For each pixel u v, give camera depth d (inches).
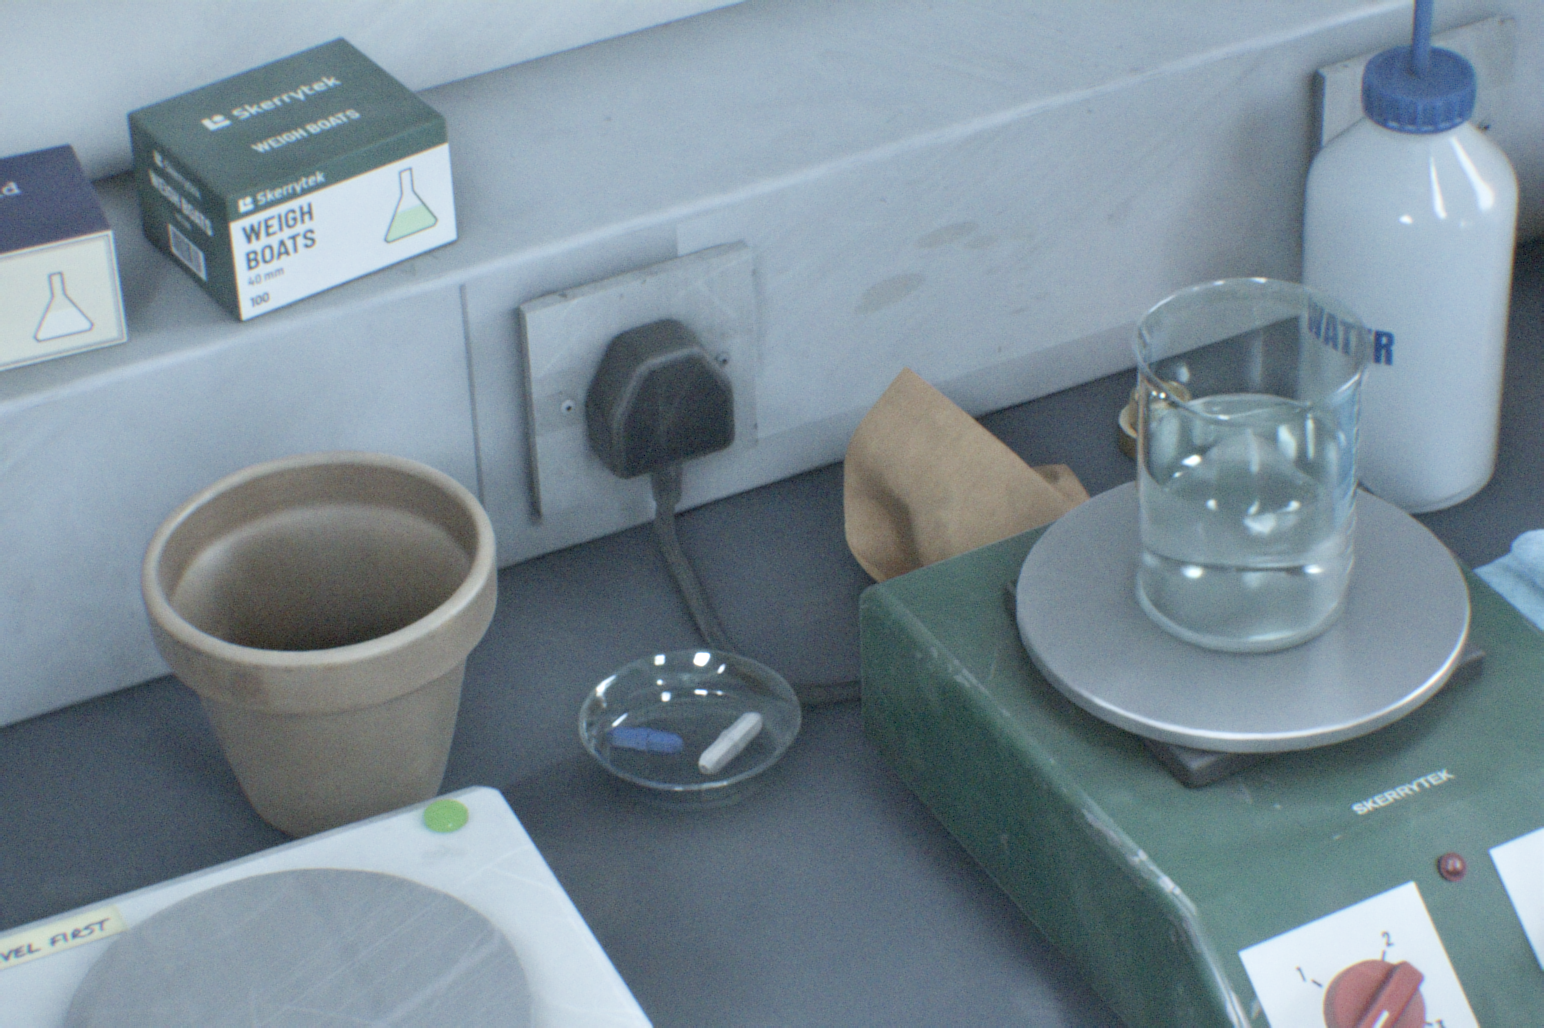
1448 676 52.92
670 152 60.43
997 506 59.37
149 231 58.80
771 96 61.57
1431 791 51.94
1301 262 65.11
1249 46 62.41
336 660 53.45
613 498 61.39
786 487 62.67
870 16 63.32
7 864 56.45
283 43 60.53
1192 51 62.20
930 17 63.24
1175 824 51.60
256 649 53.62
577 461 60.11
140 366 56.61
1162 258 63.77
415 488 56.66
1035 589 54.25
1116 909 51.82
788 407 61.98
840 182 60.25
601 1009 50.24
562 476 60.13
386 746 55.17
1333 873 50.99
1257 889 50.67
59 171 57.13
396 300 57.86
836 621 60.07
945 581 55.62
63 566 57.65
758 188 59.70
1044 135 61.49
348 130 57.35
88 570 57.87
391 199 57.68
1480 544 61.02
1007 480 59.41
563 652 59.70
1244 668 52.82
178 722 58.73
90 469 57.03
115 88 59.68
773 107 61.32
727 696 58.80
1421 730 52.87
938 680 54.41
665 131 60.89
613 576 61.07
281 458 56.80
